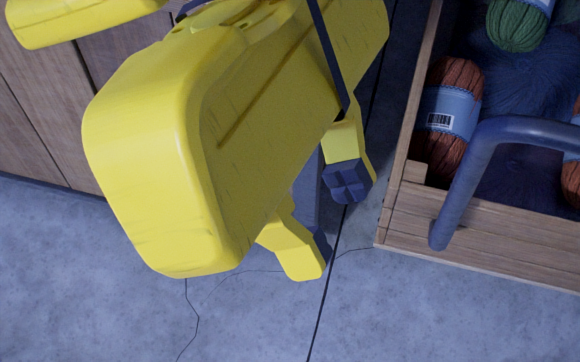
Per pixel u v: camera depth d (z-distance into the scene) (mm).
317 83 586
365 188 624
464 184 1170
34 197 1838
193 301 1800
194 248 510
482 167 1117
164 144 494
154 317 1795
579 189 1474
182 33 575
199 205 499
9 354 1783
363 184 623
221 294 1802
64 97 1338
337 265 1811
